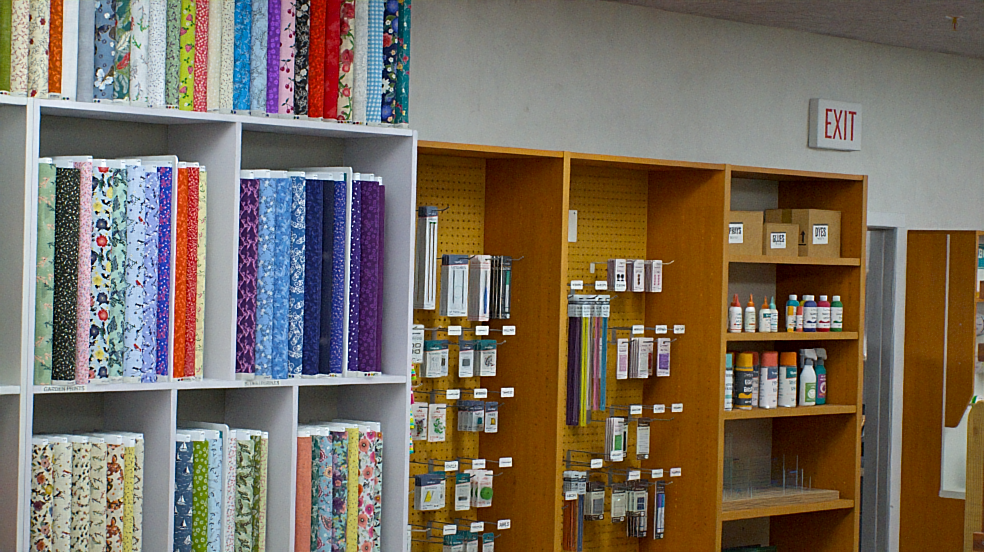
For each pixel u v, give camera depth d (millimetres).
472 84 7966
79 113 5983
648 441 8103
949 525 9810
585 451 7966
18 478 5692
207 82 6130
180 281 6052
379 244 6621
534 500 7508
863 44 9700
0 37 5641
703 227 8127
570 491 7700
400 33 6636
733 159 9061
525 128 8170
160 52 5986
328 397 6847
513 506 7576
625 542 8259
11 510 5710
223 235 6212
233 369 6194
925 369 9902
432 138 7828
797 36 9354
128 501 5958
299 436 6406
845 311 8736
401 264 6693
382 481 6737
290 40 6316
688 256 8172
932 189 10116
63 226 5775
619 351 7977
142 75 5951
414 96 7761
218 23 6130
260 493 6315
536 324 7511
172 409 6044
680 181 8202
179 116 6038
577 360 7858
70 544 5852
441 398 7552
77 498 5842
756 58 9155
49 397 6111
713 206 8098
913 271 9950
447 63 7873
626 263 8111
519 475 7555
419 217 7331
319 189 6398
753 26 9136
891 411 9907
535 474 7506
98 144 6209
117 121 6254
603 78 8474
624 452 8168
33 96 5709
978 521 6167
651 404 8281
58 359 5779
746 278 8823
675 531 8198
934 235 9879
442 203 7535
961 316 9782
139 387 5962
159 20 5983
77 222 5796
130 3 5921
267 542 6419
